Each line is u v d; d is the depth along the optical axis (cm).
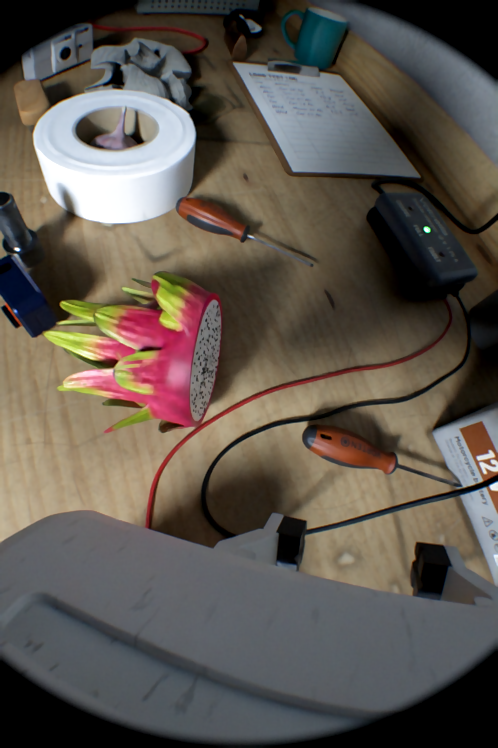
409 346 32.2
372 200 40.7
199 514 22.7
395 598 7.5
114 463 22.9
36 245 26.6
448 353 32.9
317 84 51.3
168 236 31.9
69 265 28.6
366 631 6.5
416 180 44.7
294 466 25.3
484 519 24.4
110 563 8.2
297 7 60.8
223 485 23.7
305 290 32.5
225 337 28.6
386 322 32.8
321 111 47.2
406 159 46.3
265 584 7.9
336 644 6.1
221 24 58.2
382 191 38.4
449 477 27.4
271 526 12.4
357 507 24.9
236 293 30.7
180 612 6.8
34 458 21.9
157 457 23.6
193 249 31.8
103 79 39.3
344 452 23.9
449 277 31.4
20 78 39.7
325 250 35.2
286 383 28.0
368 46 49.1
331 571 22.7
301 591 7.7
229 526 22.7
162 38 50.8
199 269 31.0
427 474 25.6
